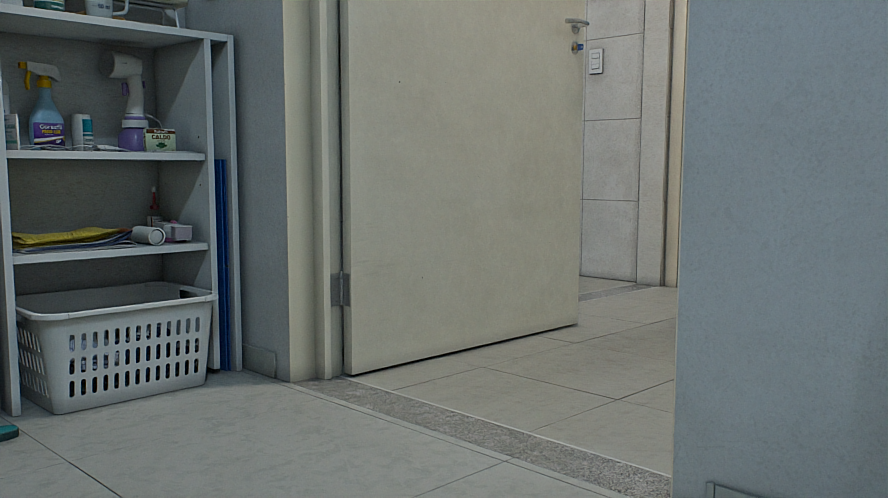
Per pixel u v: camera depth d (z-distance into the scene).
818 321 1.154
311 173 2.123
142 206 2.329
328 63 2.095
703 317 1.279
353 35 2.091
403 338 2.303
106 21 1.923
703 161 1.258
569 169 2.799
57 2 1.879
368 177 2.164
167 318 2.000
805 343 1.170
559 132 2.742
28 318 1.815
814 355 1.162
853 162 1.106
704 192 1.261
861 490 1.132
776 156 1.178
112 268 2.282
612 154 4.032
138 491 1.425
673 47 3.756
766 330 1.209
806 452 1.181
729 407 1.260
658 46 3.776
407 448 1.638
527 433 1.731
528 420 1.823
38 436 1.718
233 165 2.190
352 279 2.153
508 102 2.543
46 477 1.490
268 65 2.089
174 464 1.552
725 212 1.239
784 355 1.192
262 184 2.153
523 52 2.575
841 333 1.134
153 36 2.078
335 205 2.147
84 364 1.903
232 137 2.181
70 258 1.919
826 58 1.120
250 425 1.782
